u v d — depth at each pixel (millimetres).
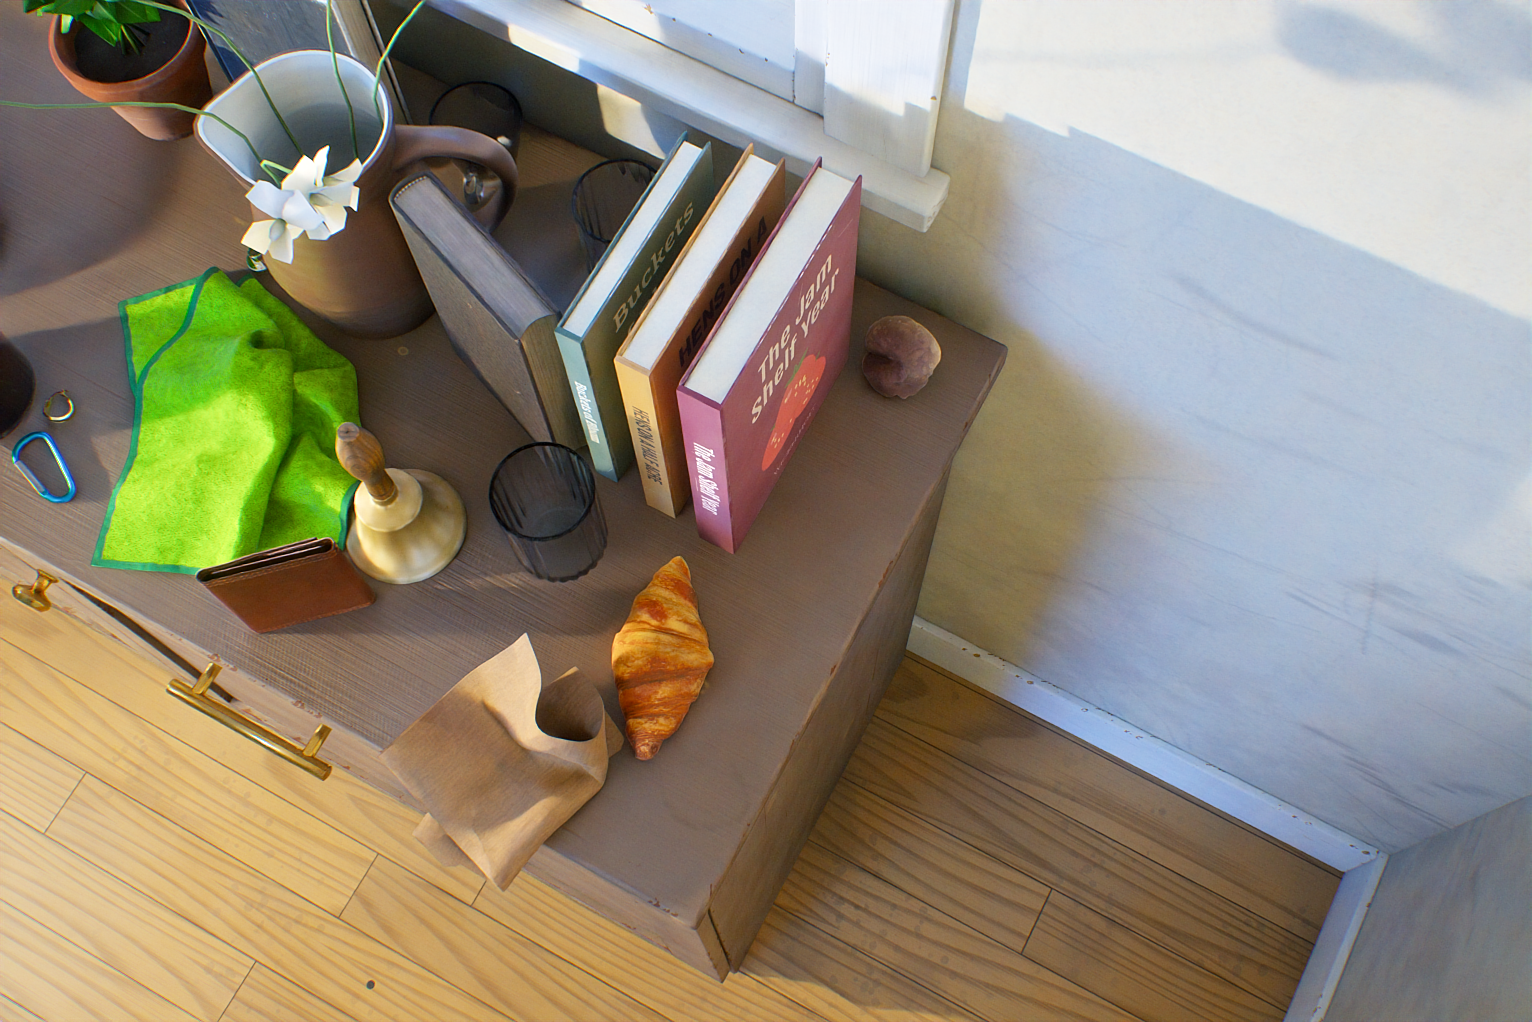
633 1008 1817
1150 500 1300
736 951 1685
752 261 978
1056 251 1051
